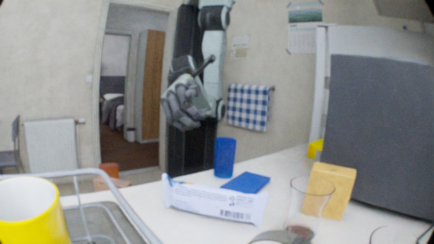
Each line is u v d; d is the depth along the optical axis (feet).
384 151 0.967
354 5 3.618
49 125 5.702
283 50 5.297
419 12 1.254
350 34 2.366
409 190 0.810
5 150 4.703
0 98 4.381
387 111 0.946
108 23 11.197
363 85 1.056
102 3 6.316
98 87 6.954
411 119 0.821
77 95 6.510
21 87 4.958
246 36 6.169
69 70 6.135
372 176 1.023
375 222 0.892
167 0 8.015
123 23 11.839
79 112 6.659
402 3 1.312
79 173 0.640
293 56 5.098
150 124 13.080
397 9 1.500
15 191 0.398
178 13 3.302
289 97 5.301
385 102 0.953
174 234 0.895
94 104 6.965
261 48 5.816
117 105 15.303
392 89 0.908
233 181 1.439
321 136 2.909
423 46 1.523
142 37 12.435
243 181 1.446
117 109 15.110
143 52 12.285
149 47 12.108
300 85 5.036
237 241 0.874
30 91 5.240
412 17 1.464
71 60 6.108
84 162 7.006
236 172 1.727
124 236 0.544
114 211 0.984
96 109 7.055
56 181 6.262
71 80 6.258
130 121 13.472
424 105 0.743
